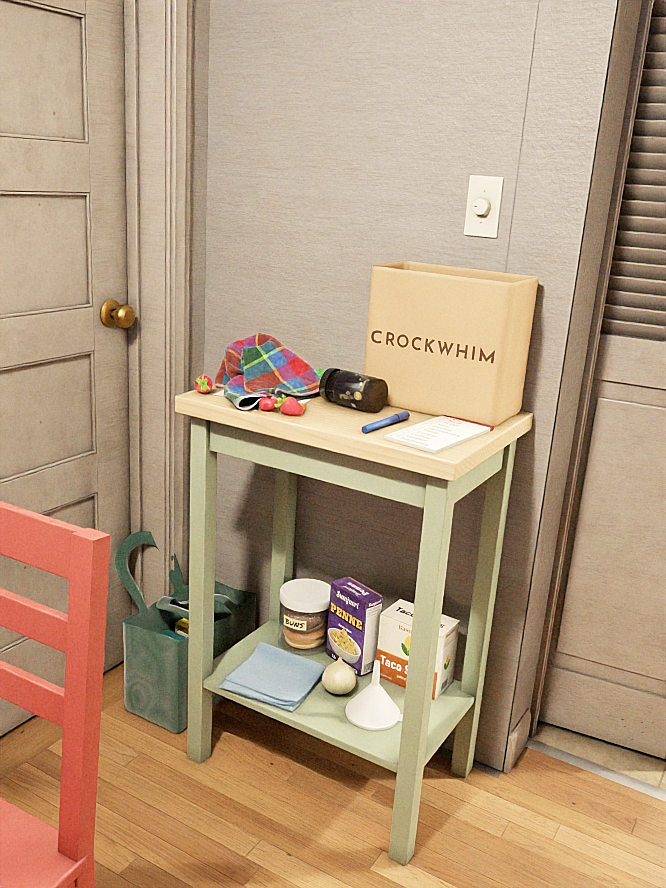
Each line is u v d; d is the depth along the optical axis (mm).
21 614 1051
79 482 1993
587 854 1731
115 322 1971
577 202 1575
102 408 2006
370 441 1453
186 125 1873
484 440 1501
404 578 1969
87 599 978
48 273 1799
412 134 1706
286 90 1828
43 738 1965
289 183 1879
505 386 1581
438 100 1662
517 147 1605
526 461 1748
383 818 1791
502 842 1748
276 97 1845
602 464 1901
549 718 2116
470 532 1851
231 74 1890
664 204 1710
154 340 1998
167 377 2010
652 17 1637
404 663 1859
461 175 1674
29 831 1101
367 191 1786
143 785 1839
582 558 1977
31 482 1867
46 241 1777
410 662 1546
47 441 1895
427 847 1721
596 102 1518
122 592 2210
